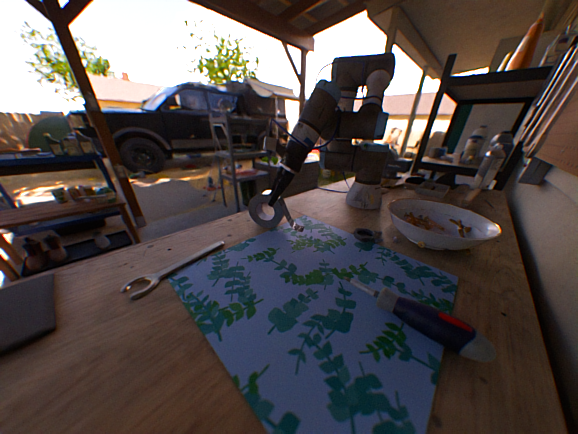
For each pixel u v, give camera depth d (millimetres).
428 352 235
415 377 210
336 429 171
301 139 415
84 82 1607
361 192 648
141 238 2044
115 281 319
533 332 266
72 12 1469
